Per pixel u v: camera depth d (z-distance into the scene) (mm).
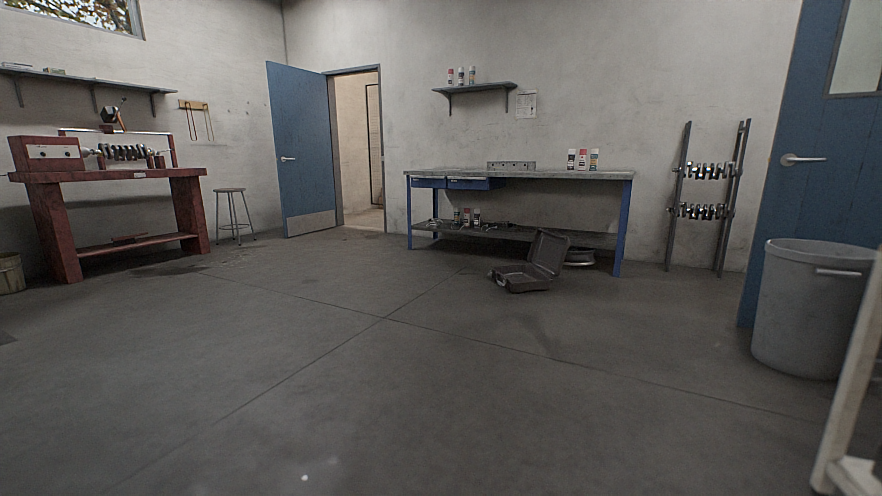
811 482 1176
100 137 3633
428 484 1207
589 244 3291
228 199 4603
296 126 4744
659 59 3303
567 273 3346
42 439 1409
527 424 1474
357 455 1326
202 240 4051
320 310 2574
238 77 4766
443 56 4239
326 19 4884
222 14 4506
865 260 1571
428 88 4411
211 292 2927
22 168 2916
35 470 1270
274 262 3745
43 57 3236
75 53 3411
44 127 3289
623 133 3558
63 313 2548
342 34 4817
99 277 3308
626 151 3579
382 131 4839
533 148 3986
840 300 1636
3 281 2882
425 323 2365
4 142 3095
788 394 1648
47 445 1380
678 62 3245
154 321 2416
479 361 1926
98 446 1374
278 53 5227
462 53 4128
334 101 5328
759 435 1409
